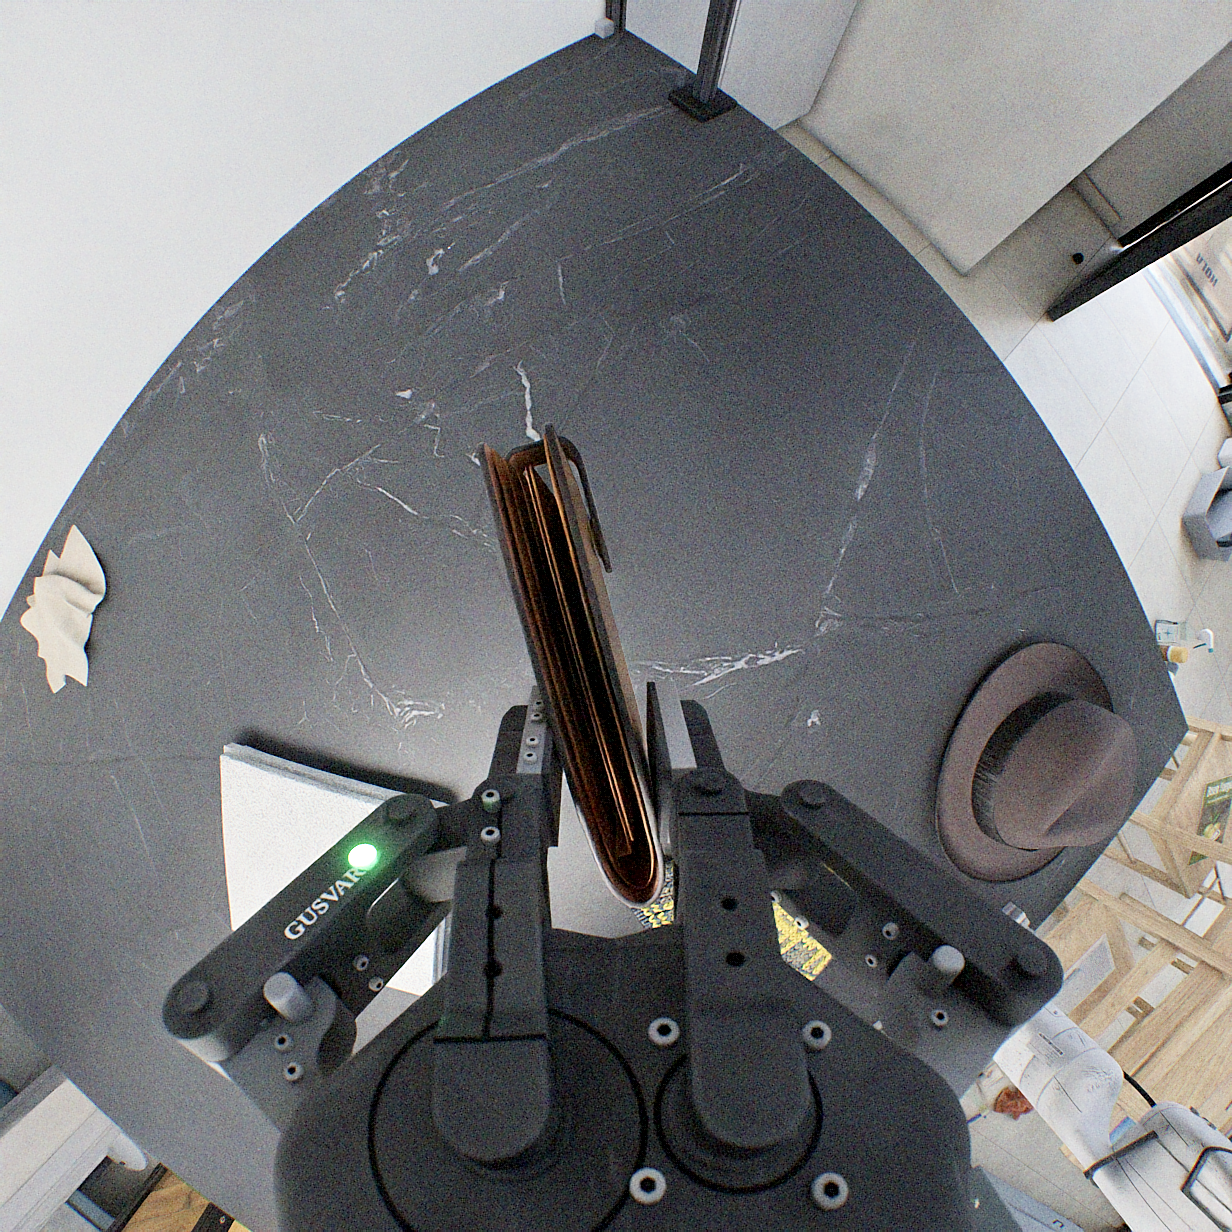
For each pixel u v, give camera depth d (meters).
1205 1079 0.462
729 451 0.456
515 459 0.146
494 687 0.462
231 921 0.468
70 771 0.450
